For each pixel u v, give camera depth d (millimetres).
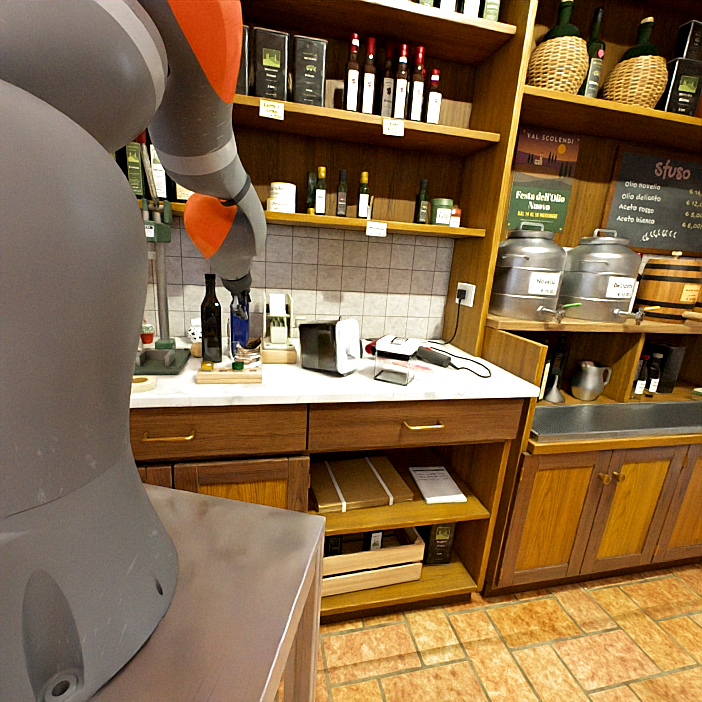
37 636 273
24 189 210
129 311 282
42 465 259
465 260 1517
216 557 422
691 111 1487
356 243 1520
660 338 1999
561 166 1622
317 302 1549
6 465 245
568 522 1349
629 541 1451
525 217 1647
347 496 1273
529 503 1273
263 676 308
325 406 1012
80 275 237
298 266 1494
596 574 1545
